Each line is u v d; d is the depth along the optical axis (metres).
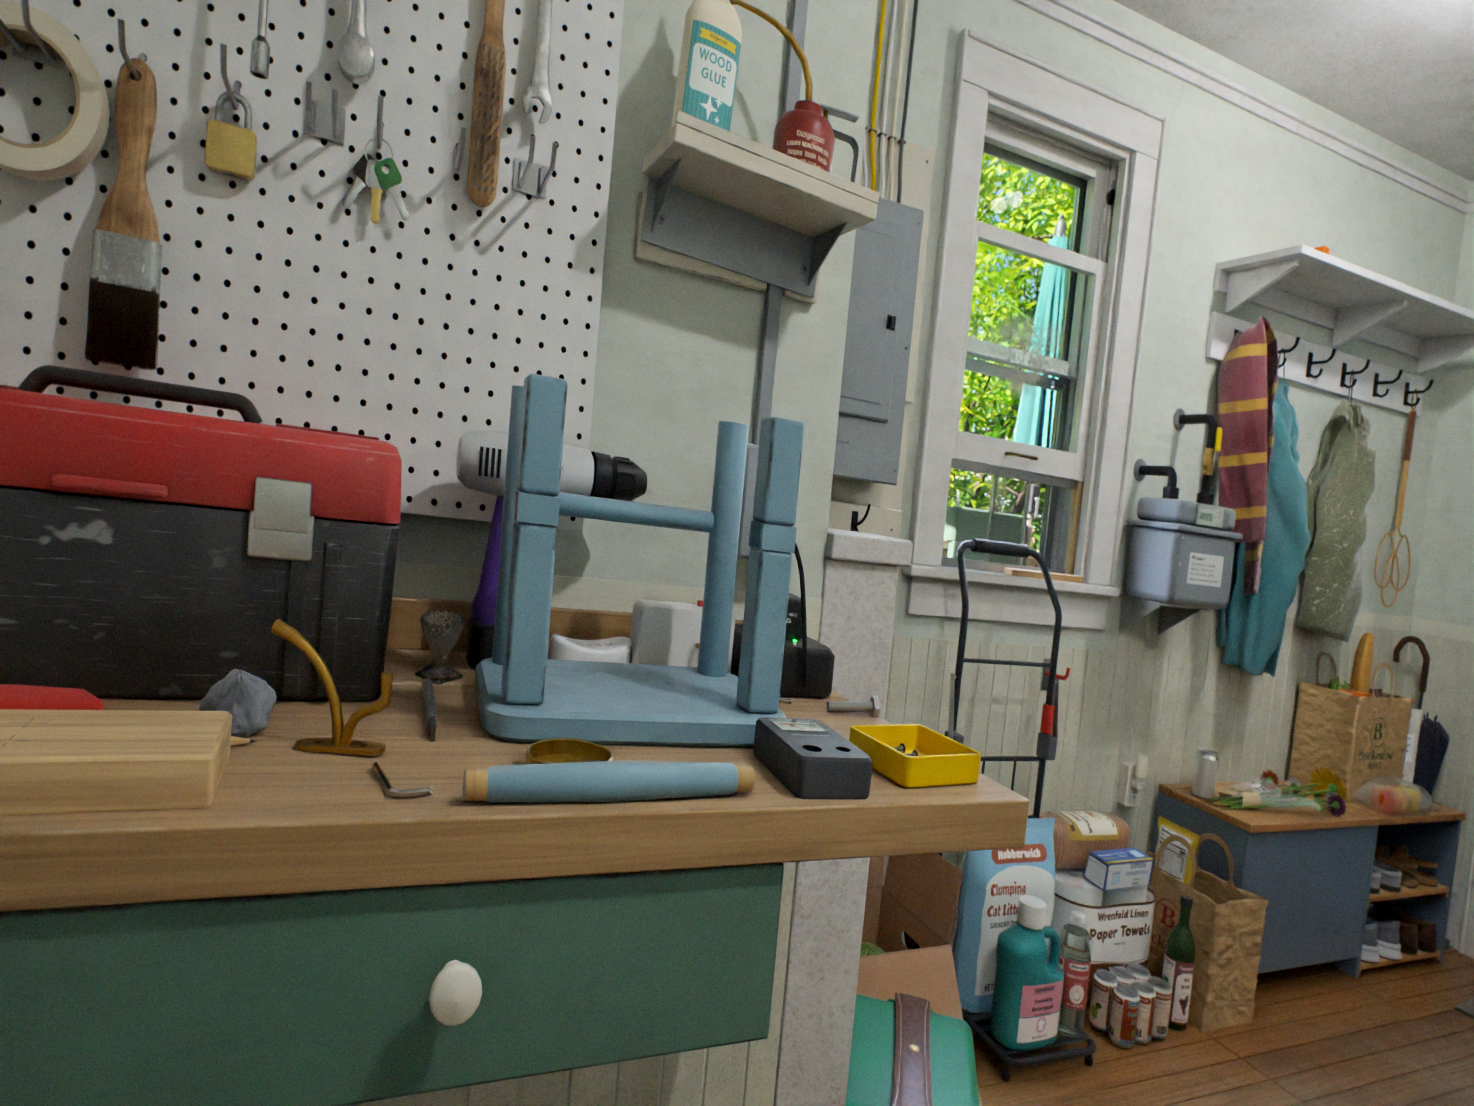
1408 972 2.922
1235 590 2.862
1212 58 2.665
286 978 0.491
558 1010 0.560
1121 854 2.477
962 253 2.322
